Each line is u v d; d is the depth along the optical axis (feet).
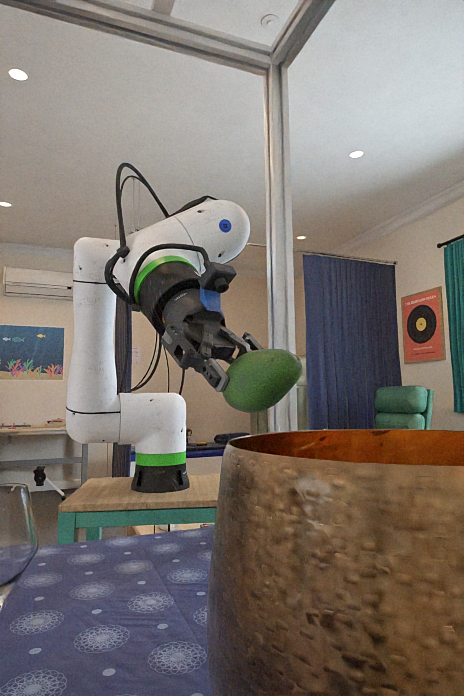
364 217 14.325
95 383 3.631
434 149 10.436
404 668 0.539
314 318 13.160
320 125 9.474
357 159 10.839
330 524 0.615
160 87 8.273
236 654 0.696
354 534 0.596
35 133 9.654
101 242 3.536
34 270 16.151
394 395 11.578
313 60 7.651
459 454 1.202
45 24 6.864
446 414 12.545
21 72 7.876
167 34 2.806
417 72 7.958
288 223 2.973
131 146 10.186
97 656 1.342
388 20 6.855
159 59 7.593
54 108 8.836
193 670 1.268
